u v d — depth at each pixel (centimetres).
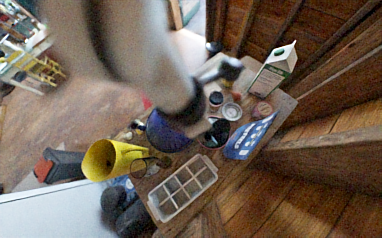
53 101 199.6
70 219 65.2
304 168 26.4
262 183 46.5
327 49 78.5
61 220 60.8
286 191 32.6
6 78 157.6
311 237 18.3
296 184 31.6
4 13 225.1
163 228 36.2
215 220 40.2
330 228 17.0
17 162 156.7
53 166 88.9
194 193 38.5
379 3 45.5
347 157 15.3
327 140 18.0
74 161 108.6
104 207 81.4
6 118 215.4
